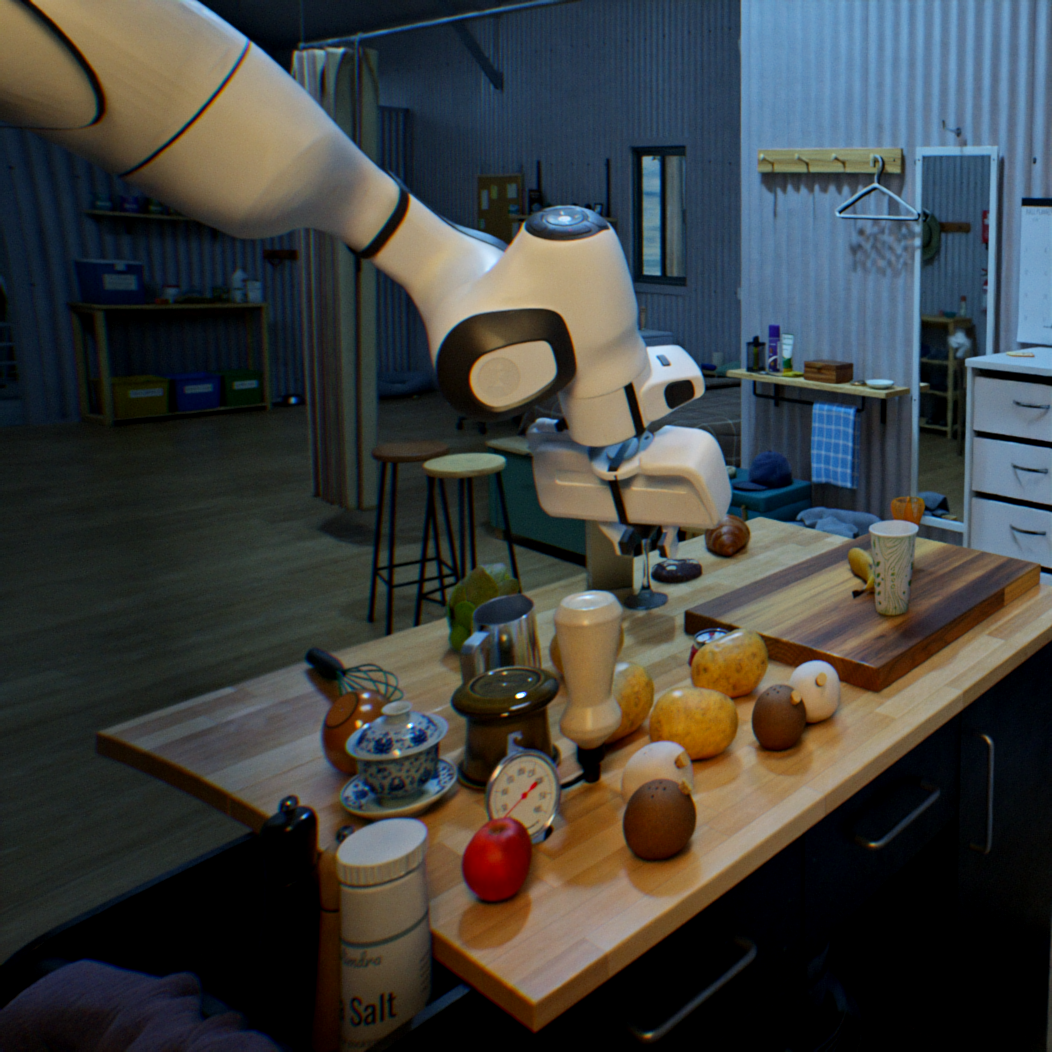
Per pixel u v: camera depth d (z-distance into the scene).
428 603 4.315
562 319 0.835
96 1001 0.827
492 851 0.857
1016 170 3.465
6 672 3.661
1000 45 3.462
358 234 0.809
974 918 1.530
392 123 9.631
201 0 10.154
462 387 0.800
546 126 8.639
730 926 1.033
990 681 1.418
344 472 4.934
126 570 4.573
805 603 1.551
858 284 3.836
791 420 4.072
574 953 0.820
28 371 7.585
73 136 0.615
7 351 9.807
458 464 3.774
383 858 0.769
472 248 0.877
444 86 9.428
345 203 0.783
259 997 0.850
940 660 1.444
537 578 4.713
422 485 6.255
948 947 1.488
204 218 0.662
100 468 6.370
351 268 4.869
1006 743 1.588
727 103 7.540
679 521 0.971
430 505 3.780
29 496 5.779
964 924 1.502
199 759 1.085
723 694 1.163
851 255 3.861
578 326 0.846
